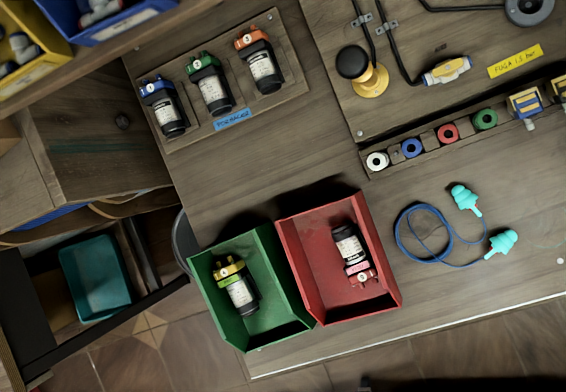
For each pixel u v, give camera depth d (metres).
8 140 0.712
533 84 0.687
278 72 0.785
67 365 1.980
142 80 0.853
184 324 1.817
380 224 0.783
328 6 0.754
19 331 1.108
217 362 1.797
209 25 0.824
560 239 0.716
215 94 0.776
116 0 0.478
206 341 1.800
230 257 0.820
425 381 1.602
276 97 0.794
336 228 0.757
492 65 0.701
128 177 0.885
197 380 1.828
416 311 0.783
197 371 1.824
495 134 0.708
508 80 0.698
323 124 0.790
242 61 0.797
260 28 0.789
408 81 0.719
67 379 1.987
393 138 0.746
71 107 0.815
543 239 0.722
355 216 0.789
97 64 0.525
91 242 1.639
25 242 1.004
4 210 0.755
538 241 0.724
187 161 0.863
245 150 0.831
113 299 1.646
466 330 1.547
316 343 0.835
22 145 0.734
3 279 1.120
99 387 1.950
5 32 0.536
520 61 0.691
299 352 0.845
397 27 0.730
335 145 0.789
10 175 0.745
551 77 0.681
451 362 1.570
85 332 1.273
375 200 0.781
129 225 1.624
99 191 0.799
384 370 1.632
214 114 0.782
